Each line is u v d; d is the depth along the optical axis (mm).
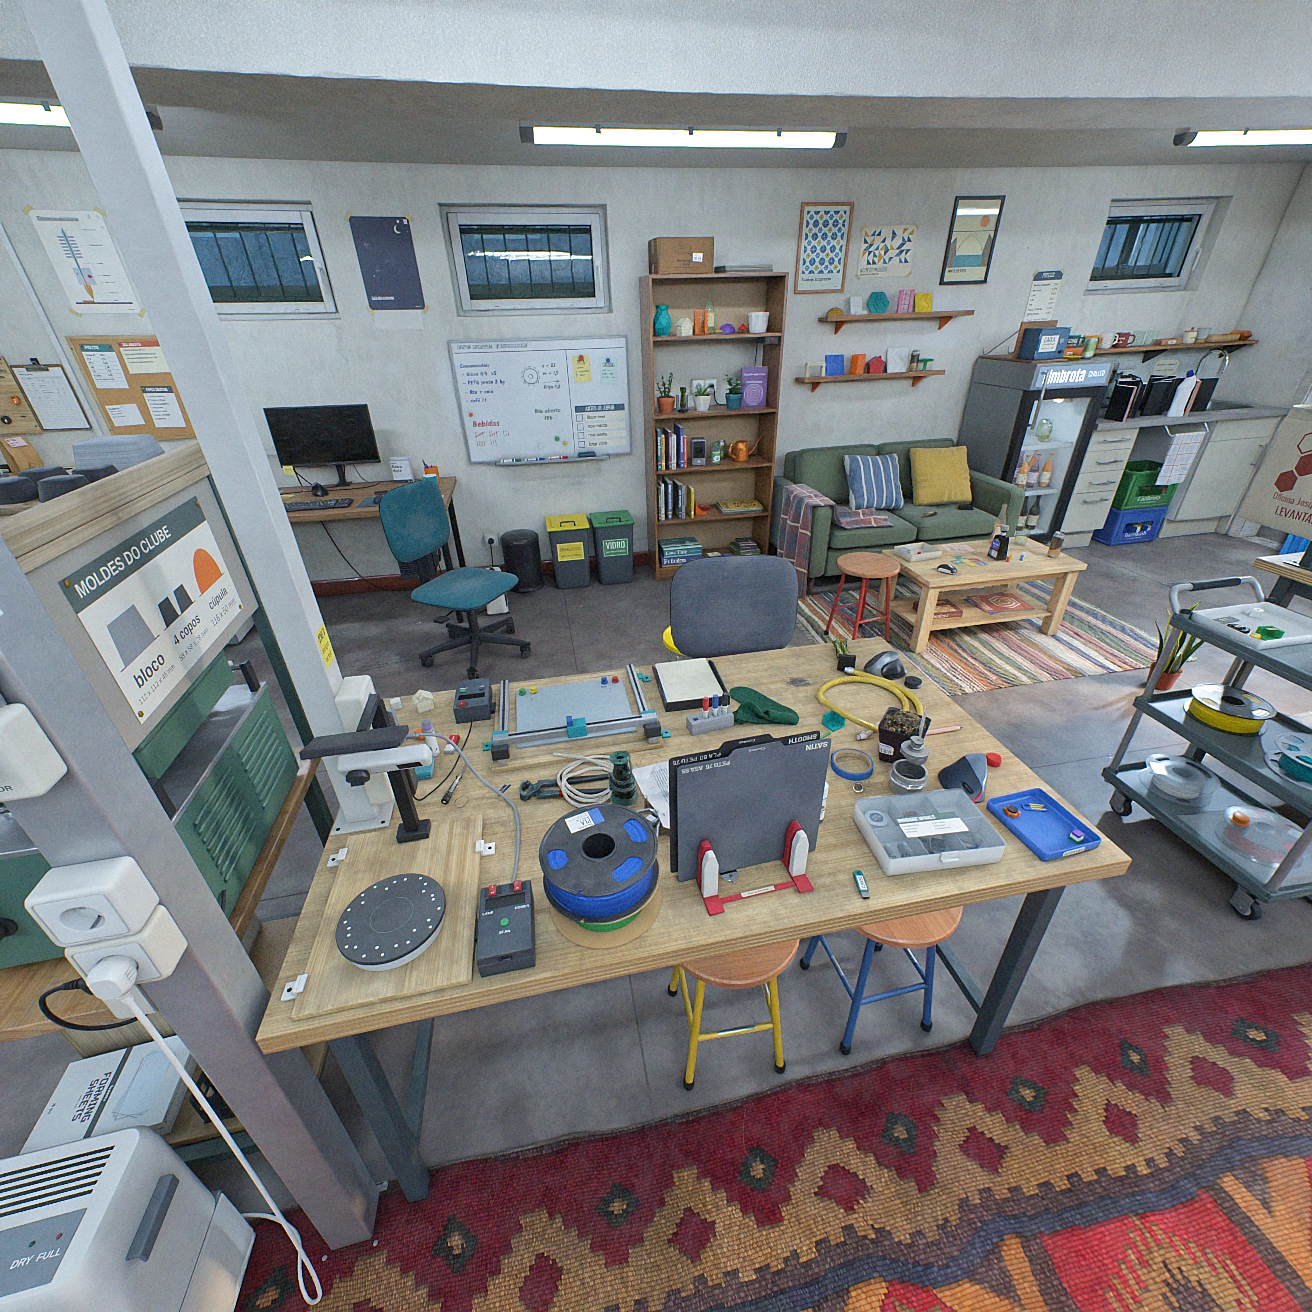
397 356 3547
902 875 1119
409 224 3270
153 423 3465
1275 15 1583
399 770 1124
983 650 3286
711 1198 1313
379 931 991
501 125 2526
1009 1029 1597
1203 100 1667
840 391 4163
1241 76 1632
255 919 1706
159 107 2279
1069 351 3977
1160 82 1599
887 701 1600
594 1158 1377
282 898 2010
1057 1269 1218
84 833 691
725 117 1618
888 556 3265
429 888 1061
